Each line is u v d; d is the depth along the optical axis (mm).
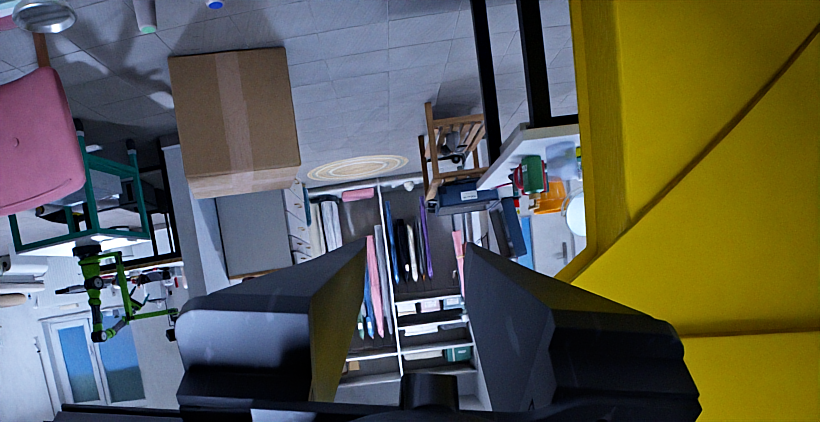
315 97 3071
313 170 4967
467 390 6790
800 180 442
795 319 471
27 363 7080
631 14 465
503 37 2530
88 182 2834
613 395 108
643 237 497
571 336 112
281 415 115
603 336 111
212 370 126
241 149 2392
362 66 2704
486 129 2133
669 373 111
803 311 467
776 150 442
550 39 2600
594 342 113
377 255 6471
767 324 480
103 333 3298
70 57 2099
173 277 3888
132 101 2689
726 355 485
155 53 2211
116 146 3364
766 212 458
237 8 1958
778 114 435
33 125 1014
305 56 2489
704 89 463
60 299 6716
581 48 1046
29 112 1008
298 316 114
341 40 2369
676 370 111
